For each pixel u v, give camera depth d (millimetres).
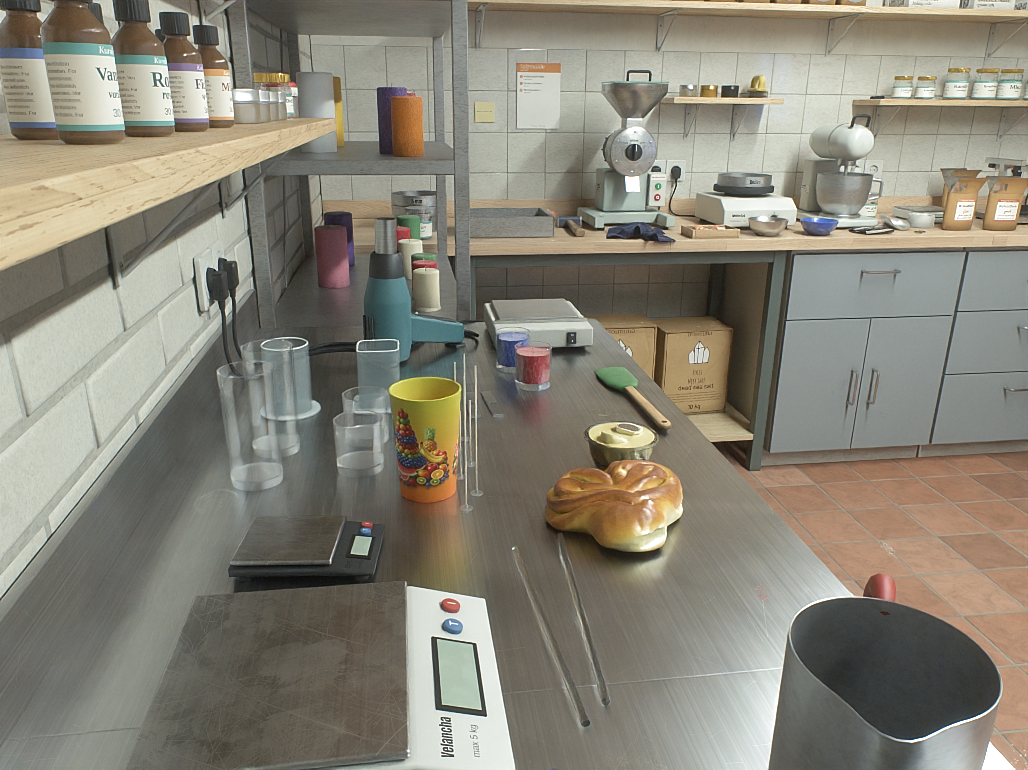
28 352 646
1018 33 3275
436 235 2743
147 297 949
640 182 2976
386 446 1045
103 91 458
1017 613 2221
